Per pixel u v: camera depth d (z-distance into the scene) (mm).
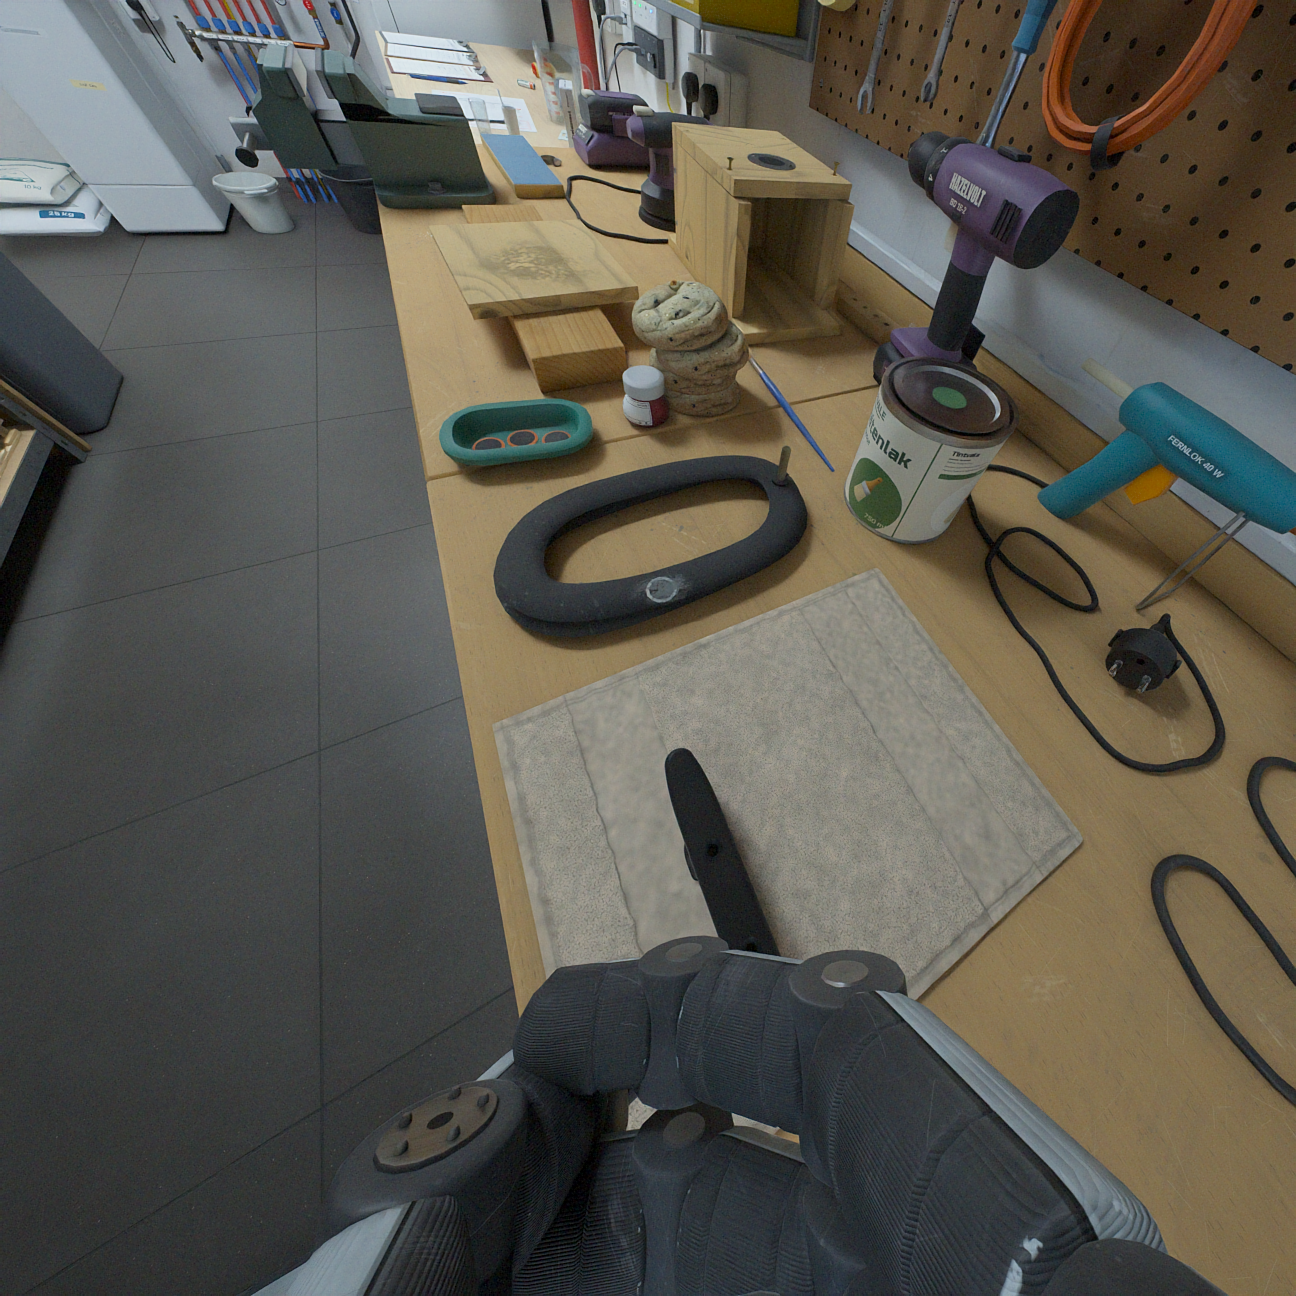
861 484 394
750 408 492
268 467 1416
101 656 1041
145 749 953
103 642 1059
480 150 831
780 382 531
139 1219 639
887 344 537
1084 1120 209
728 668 310
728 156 519
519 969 210
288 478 1403
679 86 1013
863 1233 55
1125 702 345
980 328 545
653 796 258
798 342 592
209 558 1216
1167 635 387
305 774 969
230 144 2293
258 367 1667
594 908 225
